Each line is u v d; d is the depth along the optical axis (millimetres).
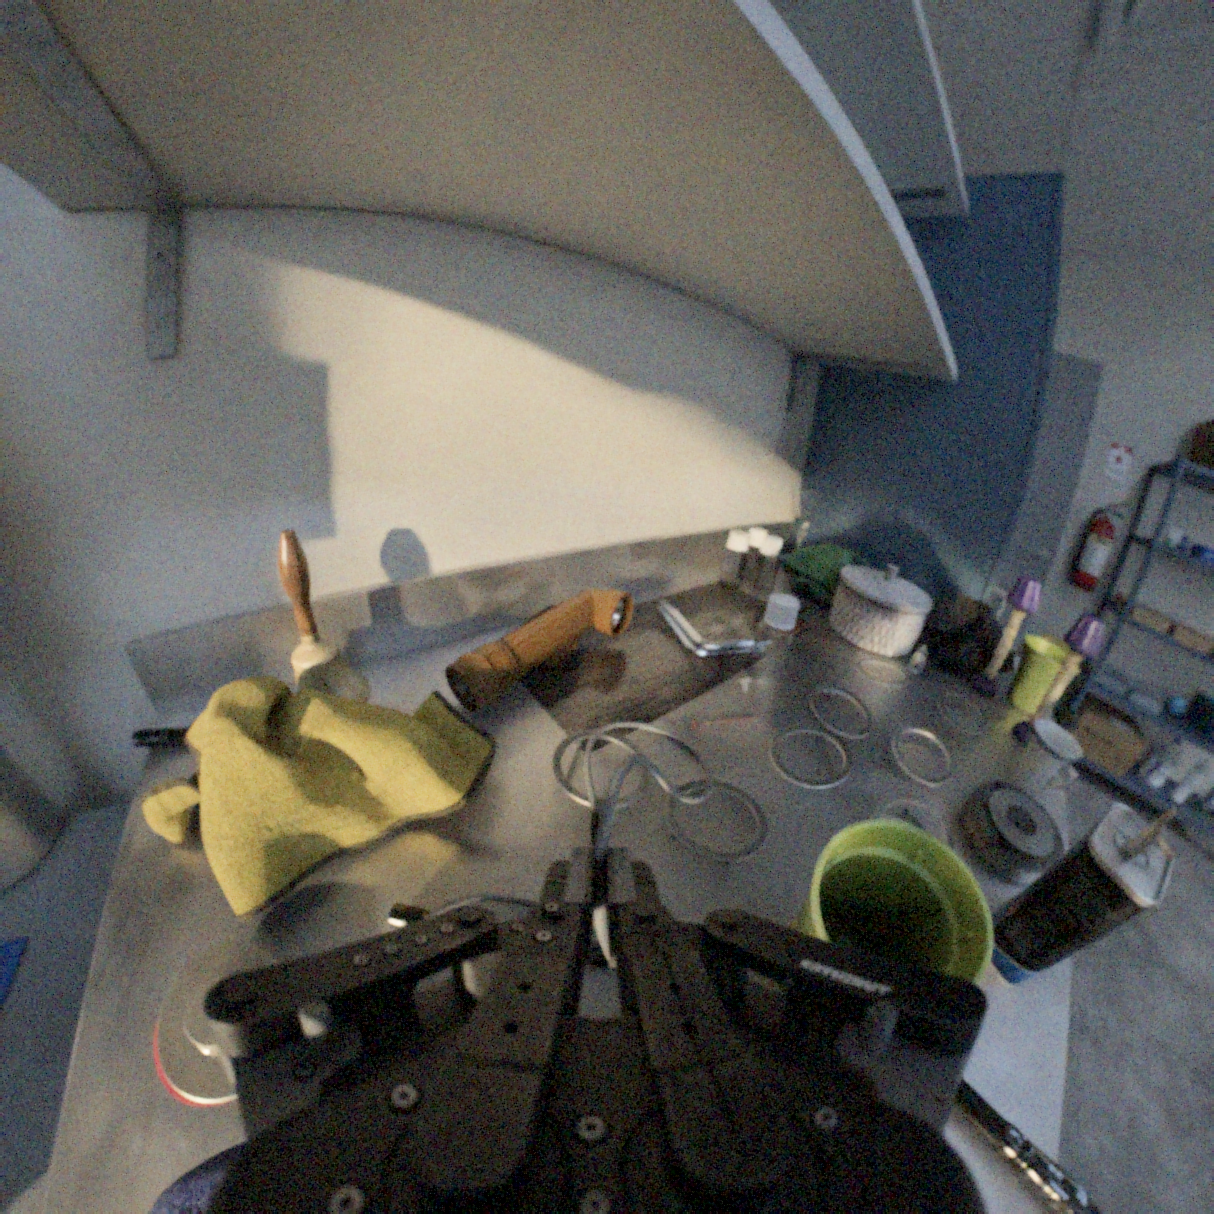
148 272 105
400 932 54
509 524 422
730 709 354
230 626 246
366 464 299
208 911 108
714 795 262
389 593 346
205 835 112
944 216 377
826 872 143
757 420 632
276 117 72
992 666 380
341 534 307
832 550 636
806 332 487
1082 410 935
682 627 455
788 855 213
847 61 158
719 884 196
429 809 202
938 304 465
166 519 190
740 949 56
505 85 92
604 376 418
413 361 287
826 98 87
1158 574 886
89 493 134
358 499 307
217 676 246
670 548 587
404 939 52
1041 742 223
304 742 172
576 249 314
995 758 279
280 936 117
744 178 165
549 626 368
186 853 129
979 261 371
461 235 252
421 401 308
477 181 180
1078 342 956
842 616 500
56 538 120
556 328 356
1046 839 164
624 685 375
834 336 467
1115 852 80
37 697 121
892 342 409
